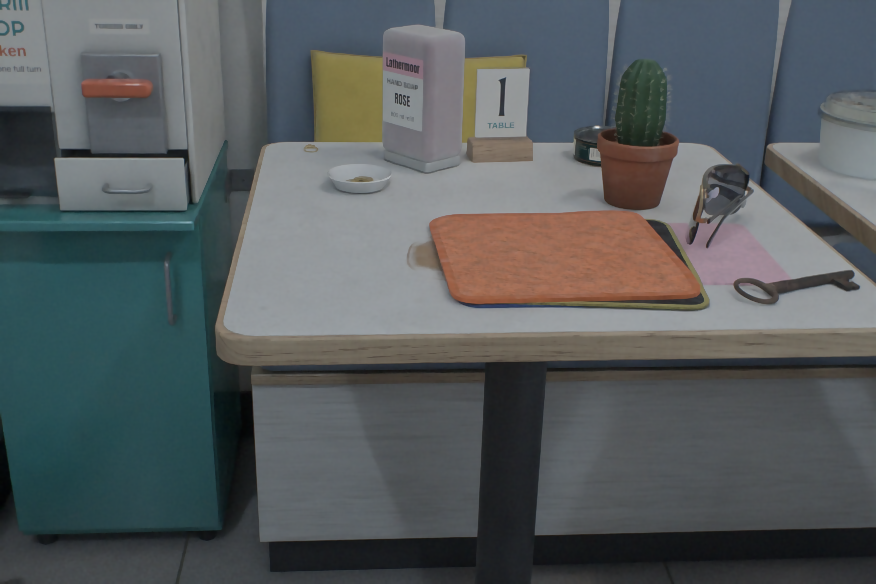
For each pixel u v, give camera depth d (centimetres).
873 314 93.3
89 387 165.6
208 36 167.0
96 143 148.9
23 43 144.4
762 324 90.7
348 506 166.4
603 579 175.5
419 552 175.7
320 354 86.8
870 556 183.1
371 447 162.4
